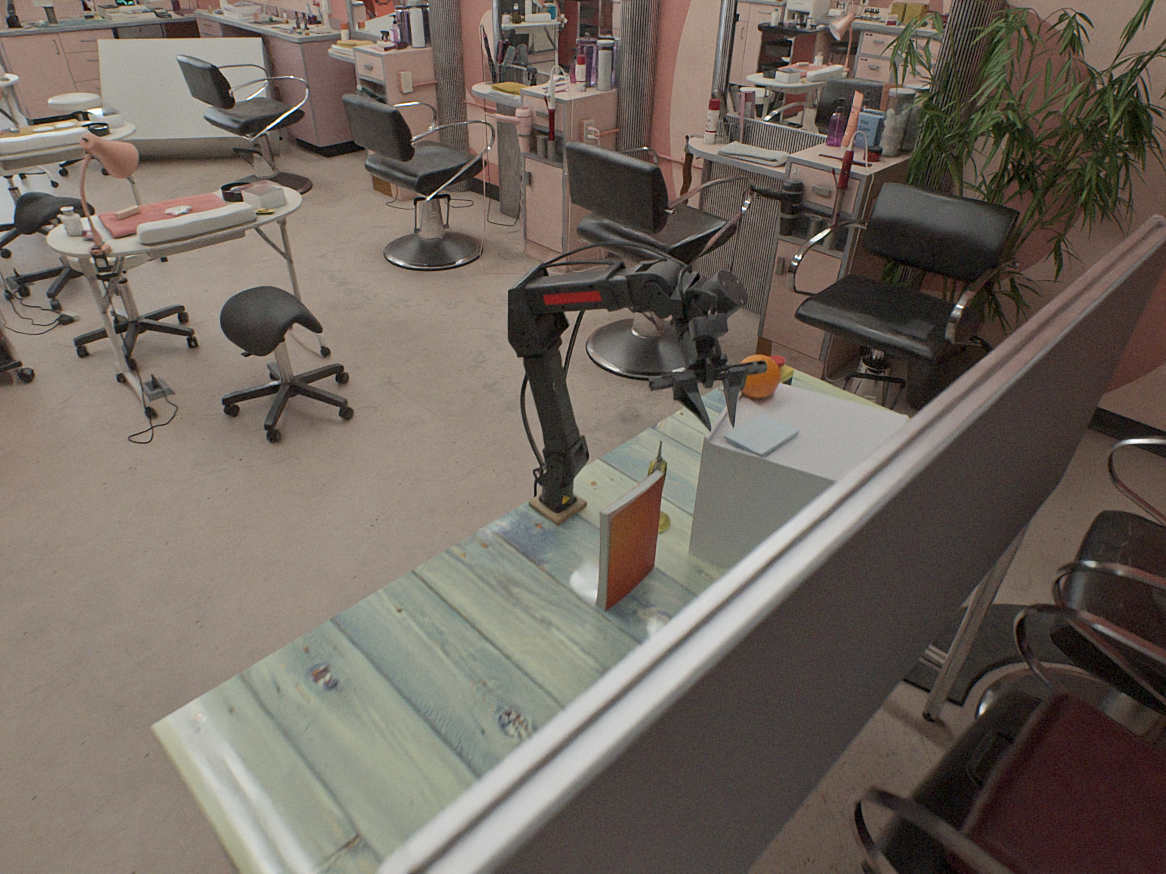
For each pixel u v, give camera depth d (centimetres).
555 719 49.2
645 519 126.3
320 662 119.8
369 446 300.8
